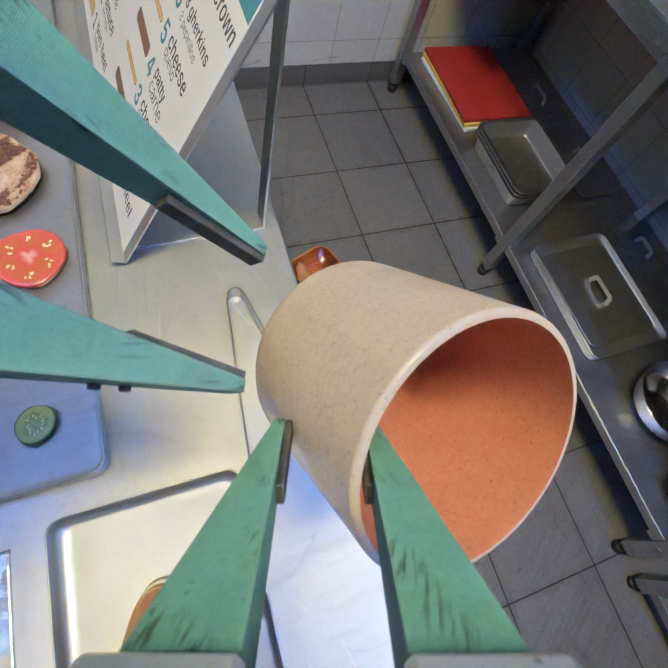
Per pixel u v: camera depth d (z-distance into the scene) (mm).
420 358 105
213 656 60
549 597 1250
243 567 78
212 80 334
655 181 1669
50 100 83
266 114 400
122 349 88
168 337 445
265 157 435
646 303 1457
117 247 467
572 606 1251
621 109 1053
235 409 426
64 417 395
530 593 1246
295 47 1782
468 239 1748
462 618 68
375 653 363
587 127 1885
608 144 1118
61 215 478
